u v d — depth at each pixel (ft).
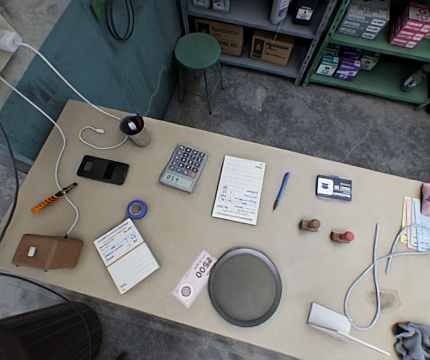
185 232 2.302
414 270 2.202
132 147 2.583
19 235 2.287
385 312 2.093
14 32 1.819
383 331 2.047
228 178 2.438
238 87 6.387
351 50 5.785
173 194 2.420
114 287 2.147
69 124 2.669
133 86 4.282
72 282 2.159
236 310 2.087
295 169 2.511
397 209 2.381
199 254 2.235
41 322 3.446
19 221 2.329
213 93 6.323
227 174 2.452
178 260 2.221
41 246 1.863
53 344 3.290
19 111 2.332
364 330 2.049
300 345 2.012
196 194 2.421
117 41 3.534
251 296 2.122
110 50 3.430
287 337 2.030
